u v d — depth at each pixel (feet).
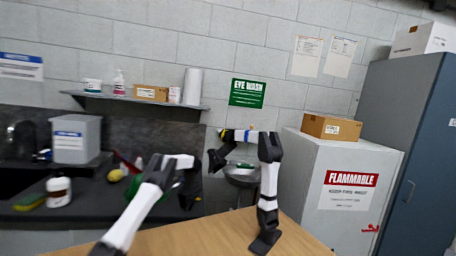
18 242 2.955
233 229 2.956
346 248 4.378
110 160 4.447
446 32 4.084
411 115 4.109
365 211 4.229
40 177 4.071
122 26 4.159
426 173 4.215
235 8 4.426
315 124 4.354
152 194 2.163
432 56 3.856
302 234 3.055
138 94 4.042
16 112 4.167
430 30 4.033
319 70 5.058
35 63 4.050
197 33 4.418
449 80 3.789
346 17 4.864
